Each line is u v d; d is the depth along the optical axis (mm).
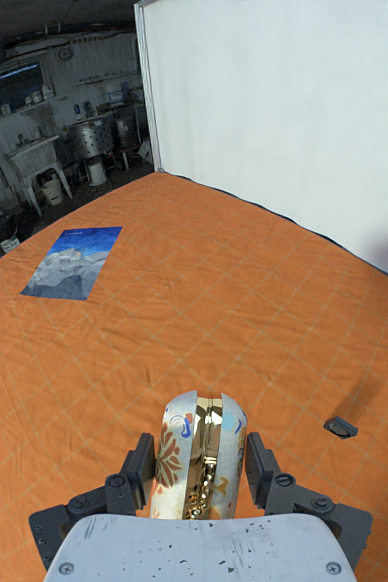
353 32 207
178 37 444
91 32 1683
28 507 232
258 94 457
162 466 123
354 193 467
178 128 719
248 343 416
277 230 622
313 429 312
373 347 388
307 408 335
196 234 619
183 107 640
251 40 351
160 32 450
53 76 1832
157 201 747
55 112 2185
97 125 2165
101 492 87
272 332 427
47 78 1877
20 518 217
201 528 61
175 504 108
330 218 561
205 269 535
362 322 426
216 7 315
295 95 400
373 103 298
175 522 64
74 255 596
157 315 463
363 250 528
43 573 161
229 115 561
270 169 598
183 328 442
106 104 2472
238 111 532
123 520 63
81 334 441
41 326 455
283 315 449
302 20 248
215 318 453
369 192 433
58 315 472
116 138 2713
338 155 432
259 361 393
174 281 517
